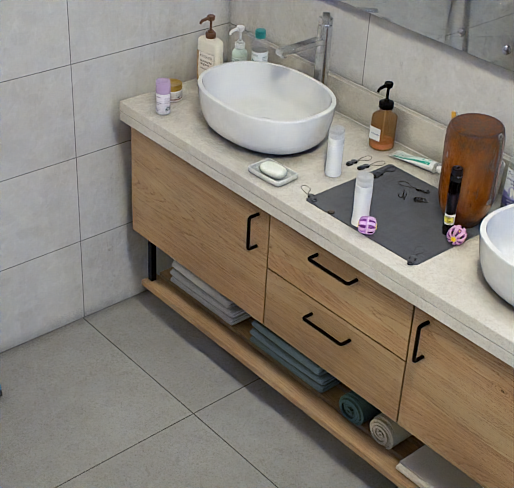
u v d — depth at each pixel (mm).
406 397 2561
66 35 2989
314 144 2833
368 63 2963
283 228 2717
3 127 2984
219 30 3366
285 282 2788
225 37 3397
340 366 2723
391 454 2825
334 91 3075
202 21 3057
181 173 3003
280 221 2718
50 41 2963
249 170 2755
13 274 3243
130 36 3140
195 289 3338
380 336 2560
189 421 3122
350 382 2713
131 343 3419
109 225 3419
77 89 3096
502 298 2292
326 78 3008
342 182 2740
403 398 2571
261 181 2725
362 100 2998
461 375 2387
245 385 3270
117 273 3540
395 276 2411
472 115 2499
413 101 2878
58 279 3375
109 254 3476
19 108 2991
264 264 2835
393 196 2687
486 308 2296
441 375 2438
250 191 2735
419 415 2546
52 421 3098
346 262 2529
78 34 3015
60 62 3015
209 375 3302
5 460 2960
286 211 2644
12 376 3259
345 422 2921
